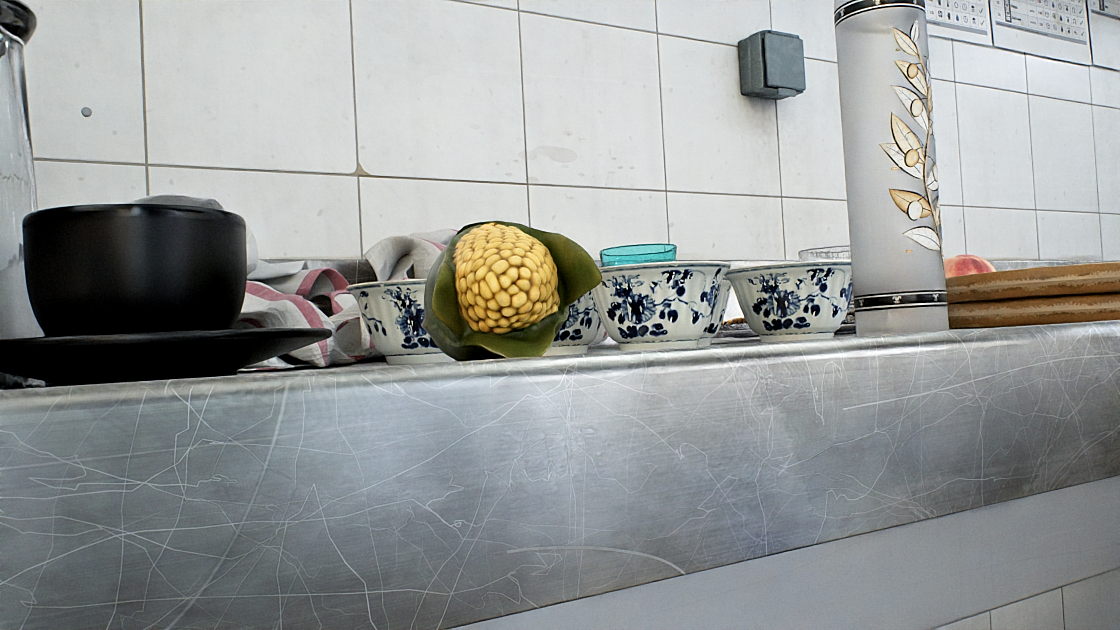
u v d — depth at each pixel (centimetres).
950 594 35.9
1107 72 173.7
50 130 80.8
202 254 38.3
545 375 22.3
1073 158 166.0
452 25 102.0
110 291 36.5
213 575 18.1
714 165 121.0
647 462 23.7
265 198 90.3
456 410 21.0
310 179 92.7
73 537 16.8
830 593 32.5
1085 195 167.4
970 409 30.8
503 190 104.3
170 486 17.7
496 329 33.1
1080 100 168.2
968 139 150.0
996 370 31.7
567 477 22.4
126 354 34.2
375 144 96.6
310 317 64.1
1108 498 42.2
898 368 29.0
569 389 22.6
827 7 134.1
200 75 87.7
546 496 22.1
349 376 19.9
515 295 32.1
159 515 17.6
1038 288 61.5
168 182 85.7
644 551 23.5
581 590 22.5
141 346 33.7
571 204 109.0
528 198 106.0
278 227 90.8
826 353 27.4
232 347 36.2
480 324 33.1
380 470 20.0
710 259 119.8
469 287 32.7
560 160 108.5
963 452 30.5
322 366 63.1
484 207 102.9
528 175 106.1
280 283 76.8
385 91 97.5
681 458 24.3
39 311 37.6
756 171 124.9
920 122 41.5
